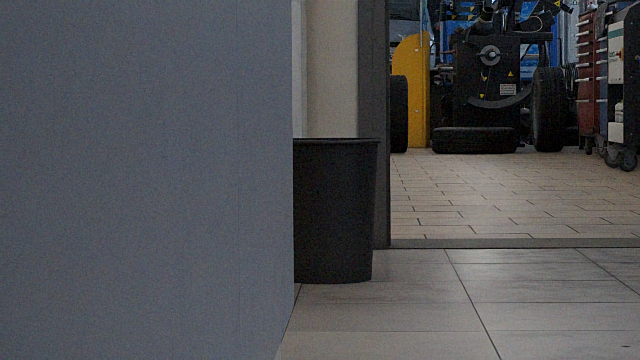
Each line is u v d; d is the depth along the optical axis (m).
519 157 9.656
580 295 2.802
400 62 11.657
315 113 3.704
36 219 0.478
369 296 2.817
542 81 10.431
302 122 3.398
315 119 3.705
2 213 0.433
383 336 2.335
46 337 0.491
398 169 8.079
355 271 3.024
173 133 0.816
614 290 2.871
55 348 0.505
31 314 0.470
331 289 2.927
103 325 0.597
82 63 0.557
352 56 3.693
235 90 1.199
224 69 1.108
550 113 10.362
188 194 0.882
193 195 0.908
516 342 2.264
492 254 3.568
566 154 10.140
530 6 14.079
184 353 0.858
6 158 0.439
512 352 2.174
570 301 2.720
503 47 11.672
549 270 3.221
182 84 0.857
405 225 4.423
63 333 0.519
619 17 7.860
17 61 0.453
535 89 10.800
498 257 3.498
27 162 0.466
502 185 6.494
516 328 2.403
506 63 11.678
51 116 0.501
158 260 0.755
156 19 0.752
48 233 0.496
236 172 1.204
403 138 10.476
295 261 3.029
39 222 0.482
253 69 1.388
